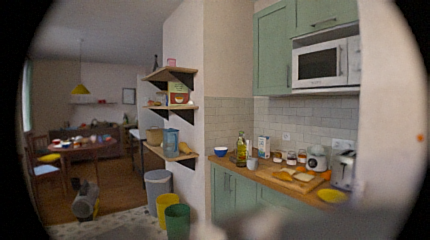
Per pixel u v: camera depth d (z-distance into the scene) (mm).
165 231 1898
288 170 1200
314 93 1201
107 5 1821
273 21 1345
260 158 1600
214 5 1616
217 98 1706
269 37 1388
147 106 2028
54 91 3836
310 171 1181
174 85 1728
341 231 129
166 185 2178
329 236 135
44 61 3625
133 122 5030
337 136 1325
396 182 555
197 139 1760
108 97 4598
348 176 918
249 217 213
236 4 1767
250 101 1969
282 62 1311
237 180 1409
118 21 2243
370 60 610
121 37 2820
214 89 1685
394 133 562
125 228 179
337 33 1005
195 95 1744
